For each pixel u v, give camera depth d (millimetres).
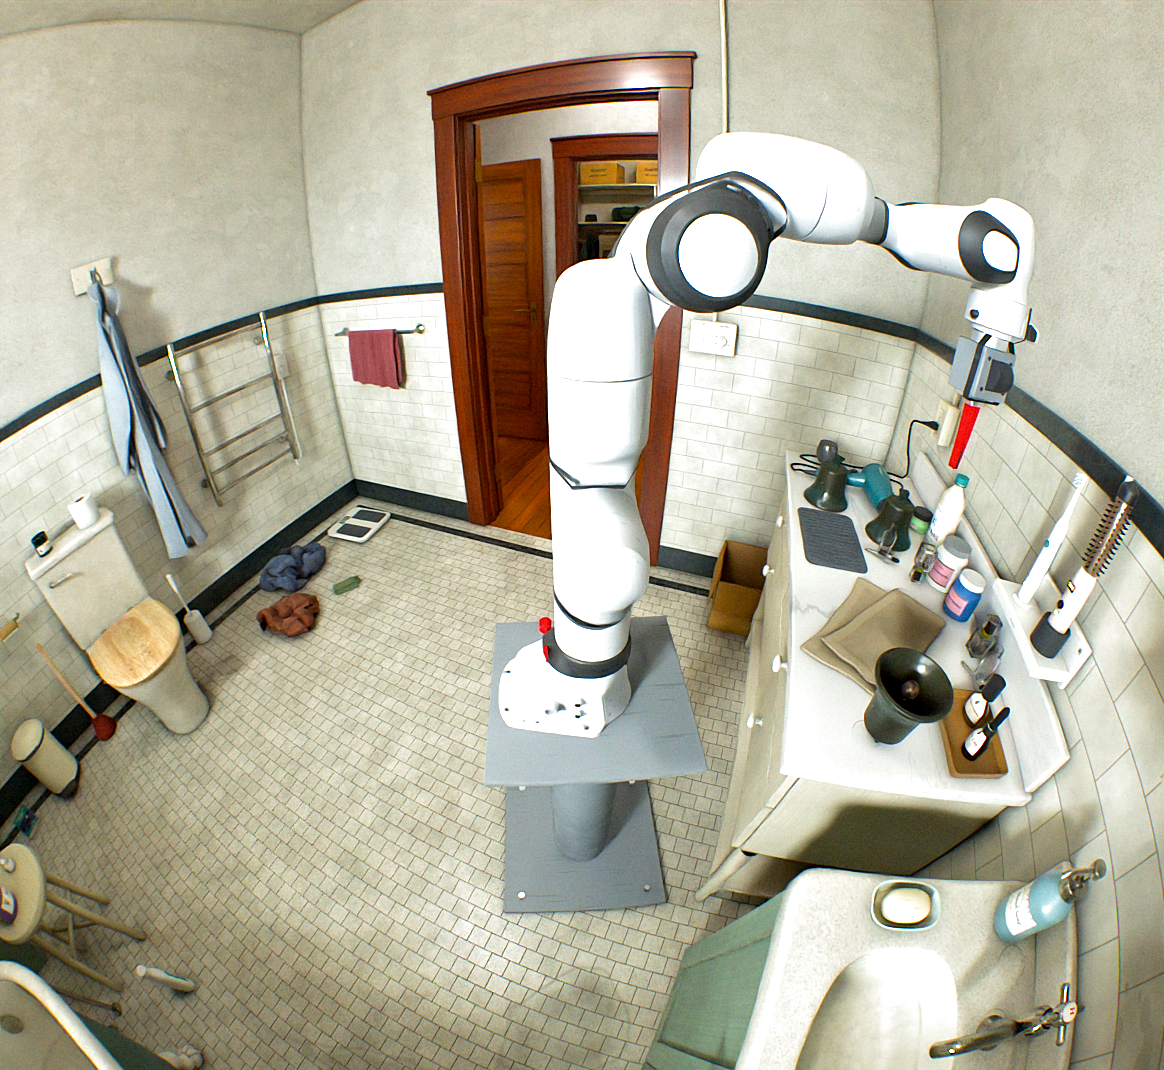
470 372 2101
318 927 901
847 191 310
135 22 536
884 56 766
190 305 1511
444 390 2207
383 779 1341
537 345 3130
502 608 2037
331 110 1541
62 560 1059
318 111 1557
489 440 2399
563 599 567
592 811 902
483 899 1036
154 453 1422
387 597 2093
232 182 1445
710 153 328
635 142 2235
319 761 1371
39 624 1065
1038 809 371
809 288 1370
